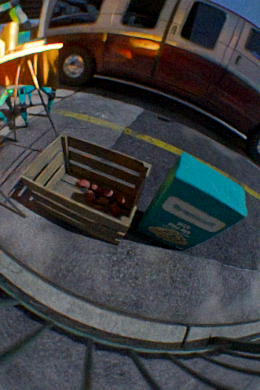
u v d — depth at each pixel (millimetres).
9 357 54
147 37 1018
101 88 1896
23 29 384
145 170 694
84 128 1217
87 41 1153
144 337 412
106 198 835
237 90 1161
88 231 717
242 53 776
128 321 446
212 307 625
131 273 680
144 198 945
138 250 755
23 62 464
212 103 1456
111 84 2094
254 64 800
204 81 1267
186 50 1029
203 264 776
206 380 92
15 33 228
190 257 788
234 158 1604
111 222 524
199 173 455
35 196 615
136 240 783
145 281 669
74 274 614
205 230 550
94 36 1086
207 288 692
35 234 664
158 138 1363
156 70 1359
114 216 782
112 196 855
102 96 1705
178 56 1126
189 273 732
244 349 220
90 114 1374
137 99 1857
